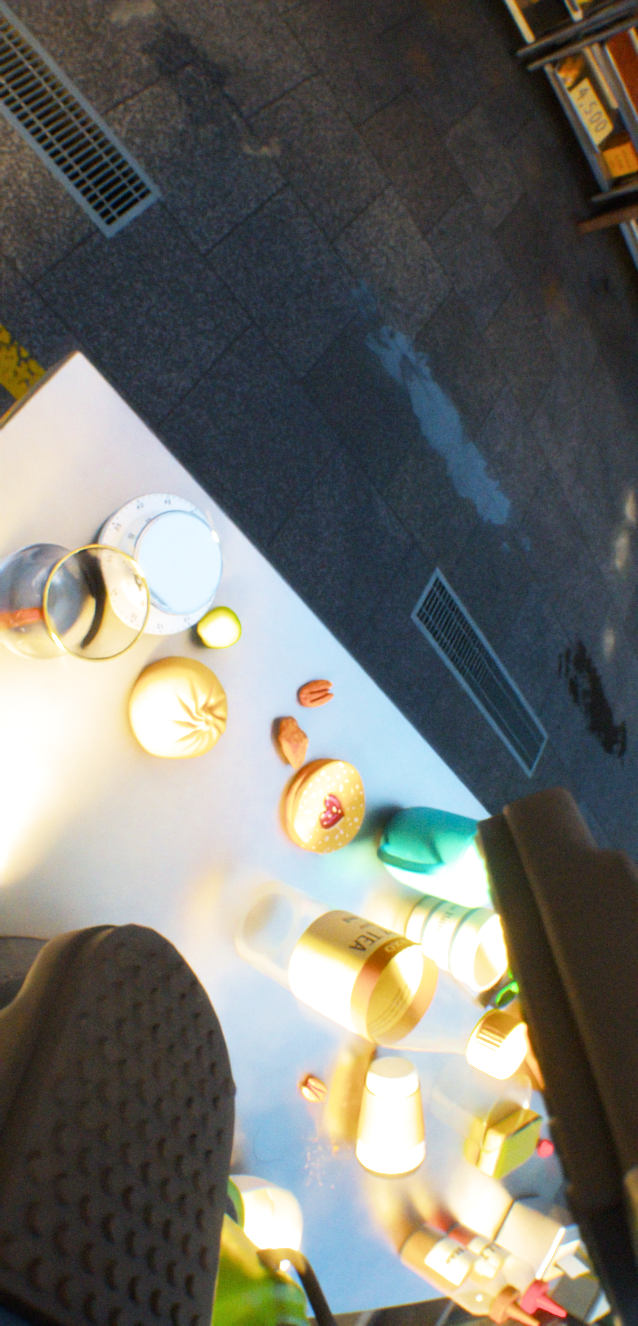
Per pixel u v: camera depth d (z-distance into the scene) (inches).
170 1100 2.97
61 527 14.49
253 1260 8.20
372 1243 24.43
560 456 104.34
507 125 91.73
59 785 14.85
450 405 84.68
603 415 114.59
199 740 15.60
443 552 85.35
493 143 89.25
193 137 56.83
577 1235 32.43
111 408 15.01
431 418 82.29
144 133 53.47
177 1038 3.27
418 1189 26.25
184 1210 2.62
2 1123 2.13
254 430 64.80
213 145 58.37
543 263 99.29
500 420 92.42
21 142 46.40
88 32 48.28
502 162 90.93
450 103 82.09
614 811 128.54
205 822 17.59
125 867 16.08
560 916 2.10
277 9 61.35
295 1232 18.41
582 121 95.71
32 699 14.32
